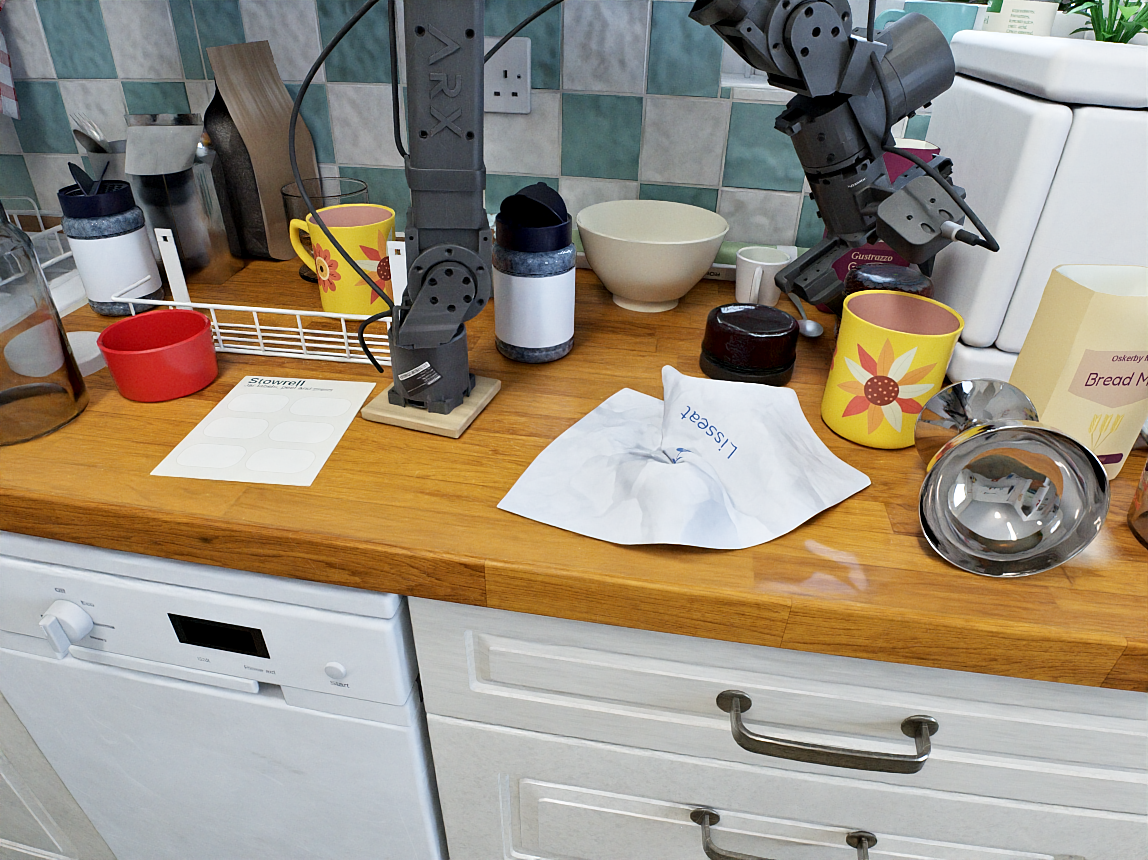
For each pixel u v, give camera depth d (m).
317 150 0.926
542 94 0.845
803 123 0.493
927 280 0.610
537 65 0.829
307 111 0.901
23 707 0.662
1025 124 0.512
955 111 0.658
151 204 0.752
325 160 0.932
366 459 0.515
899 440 0.531
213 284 0.802
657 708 0.513
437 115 0.441
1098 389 0.465
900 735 0.480
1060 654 0.392
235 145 0.796
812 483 0.472
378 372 0.630
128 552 0.509
